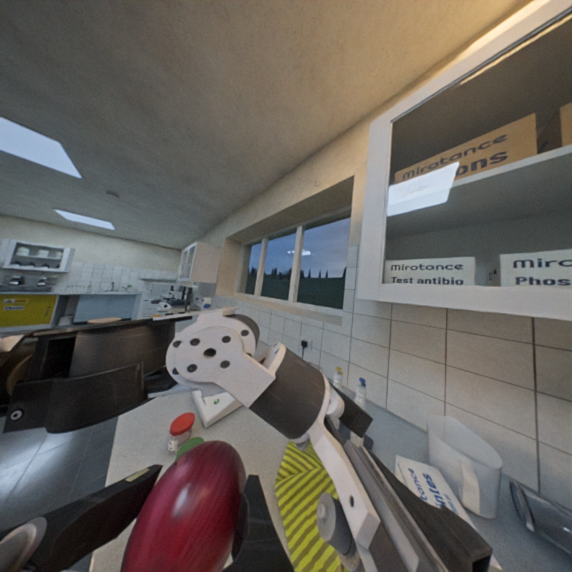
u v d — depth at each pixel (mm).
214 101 752
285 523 253
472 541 64
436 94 314
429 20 490
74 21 543
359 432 142
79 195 1771
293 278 1301
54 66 666
